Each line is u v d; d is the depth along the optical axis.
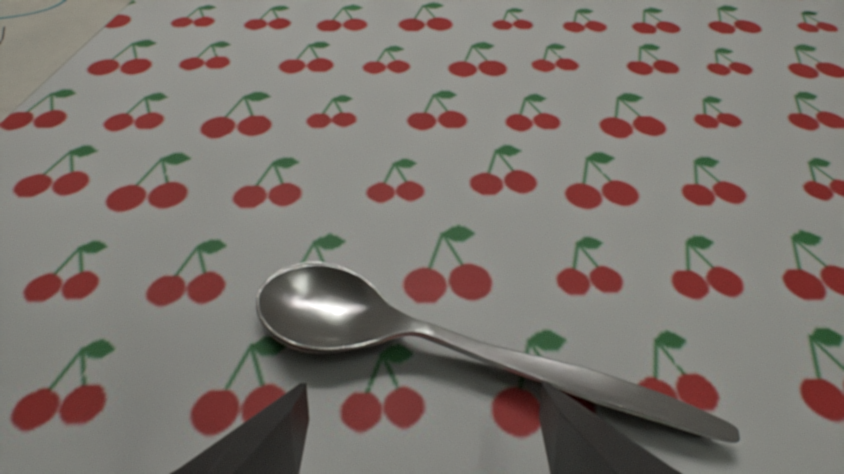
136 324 0.162
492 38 0.281
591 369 0.151
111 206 0.194
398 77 0.254
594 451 0.090
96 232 0.186
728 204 0.203
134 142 0.218
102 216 0.191
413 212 0.196
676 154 0.222
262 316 0.151
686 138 0.229
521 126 0.232
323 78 0.252
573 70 0.262
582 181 0.210
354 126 0.229
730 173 0.215
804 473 0.139
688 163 0.218
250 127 0.227
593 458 0.090
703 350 0.162
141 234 0.186
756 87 0.256
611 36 0.285
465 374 0.154
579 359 0.158
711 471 0.138
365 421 0.145
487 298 0.172
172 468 0.135
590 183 0.209
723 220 0.198
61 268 0.176
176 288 0.172
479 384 0.152
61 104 0.234
